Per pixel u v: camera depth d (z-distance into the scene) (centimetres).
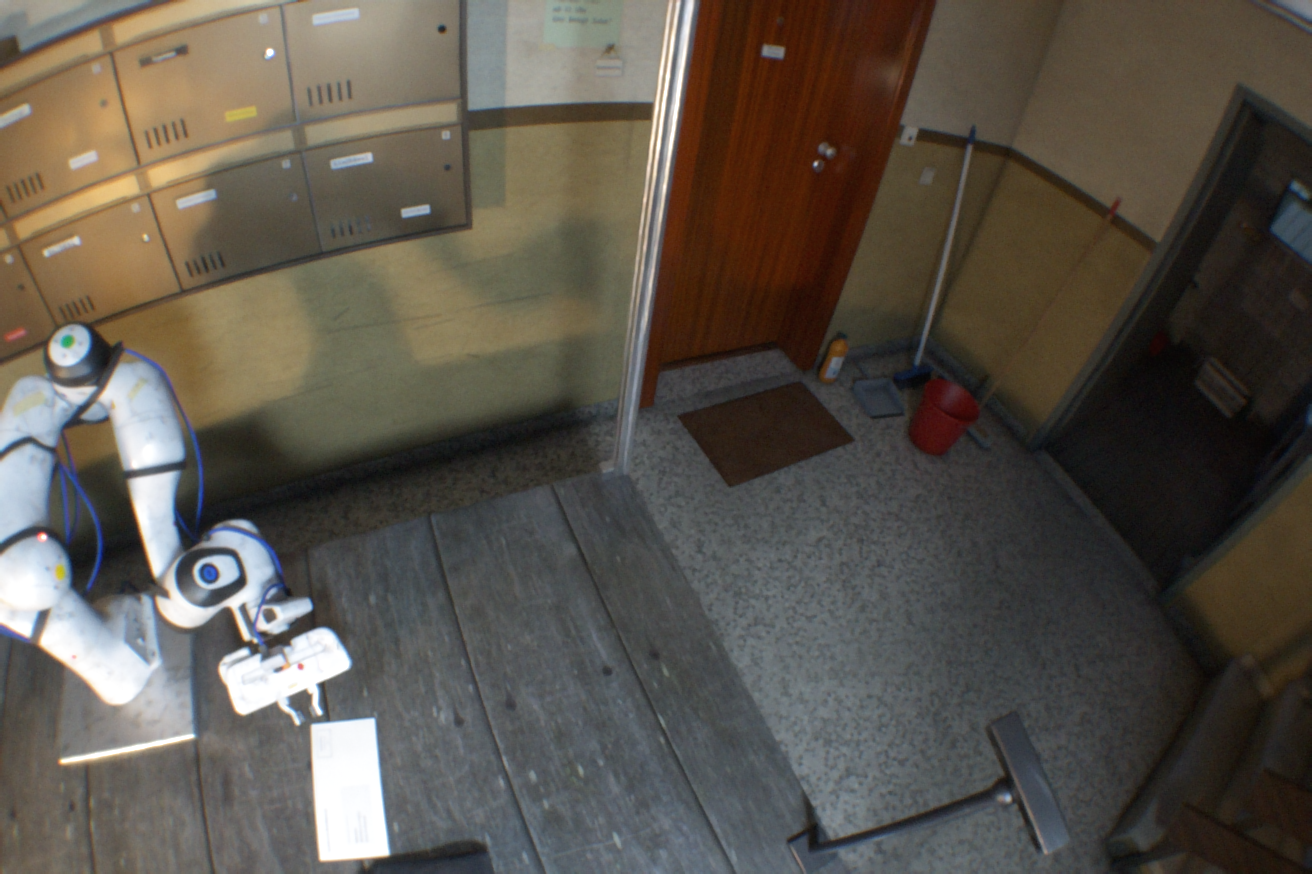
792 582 192.4
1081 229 196.6
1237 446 305.9
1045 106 188.2
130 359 124.0
